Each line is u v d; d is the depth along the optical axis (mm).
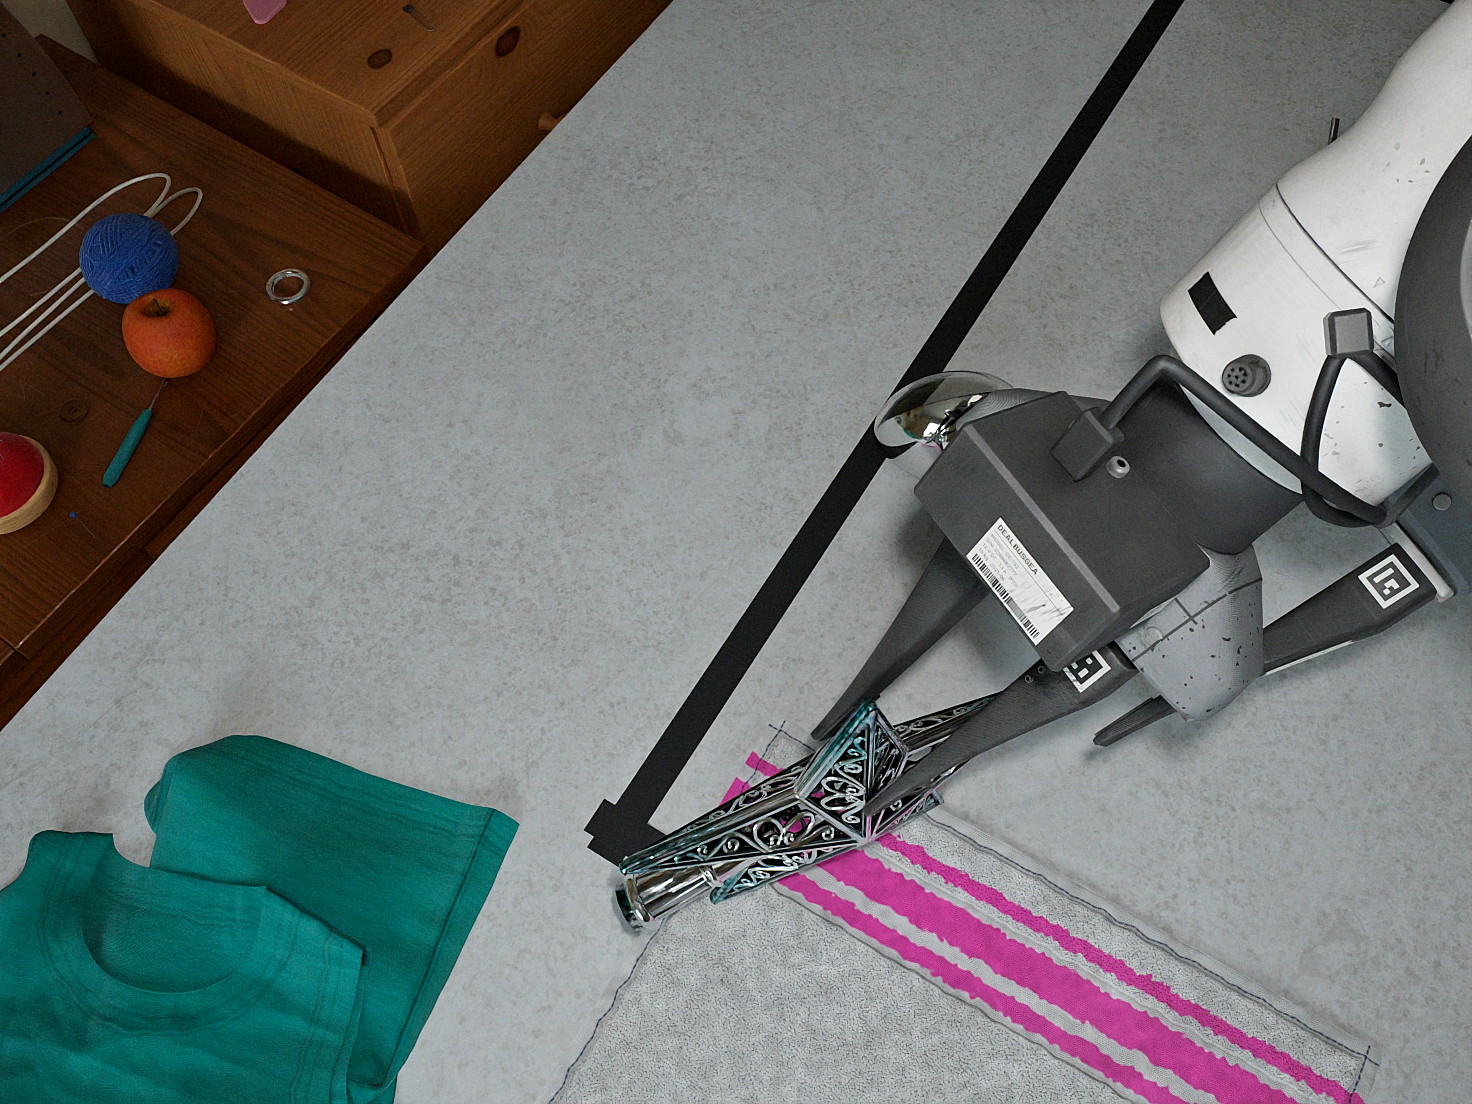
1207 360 341
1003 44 872
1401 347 241
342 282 975
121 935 576
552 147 830
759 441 716
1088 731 630
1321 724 630
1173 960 574
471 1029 566
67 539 868
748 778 619
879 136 831
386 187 1048
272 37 994
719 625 661
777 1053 558
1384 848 600
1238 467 356
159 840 593
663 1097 550
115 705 644
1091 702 413
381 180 1043
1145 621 359
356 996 559
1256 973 573
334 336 951
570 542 687
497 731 635
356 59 980
